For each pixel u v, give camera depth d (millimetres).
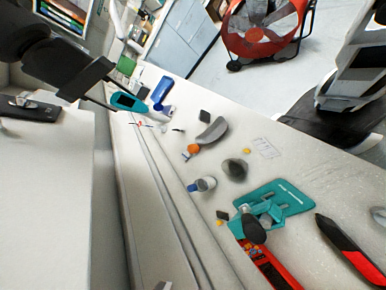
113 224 334
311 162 312
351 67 405
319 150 307
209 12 1766
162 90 971
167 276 278
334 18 1003
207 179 446
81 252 112
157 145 815
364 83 395
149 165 616
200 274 336
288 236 313
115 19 1270
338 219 265
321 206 286
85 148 216
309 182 307
